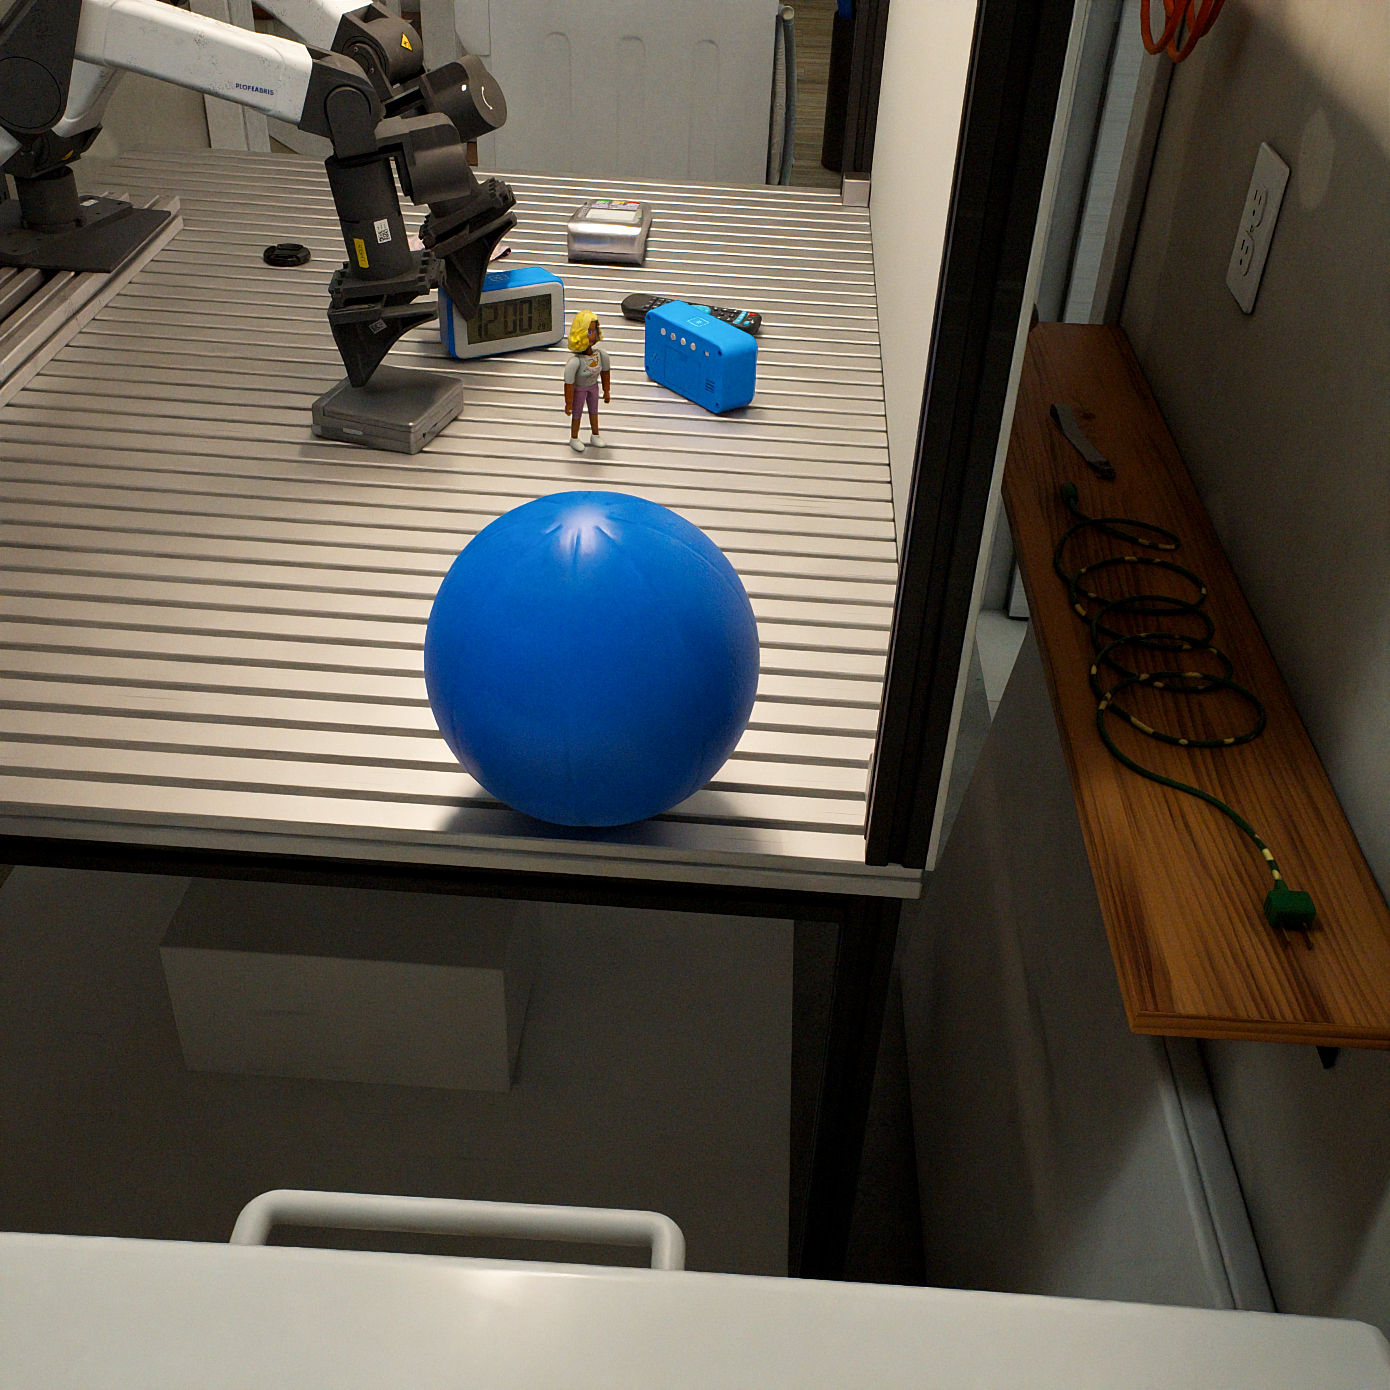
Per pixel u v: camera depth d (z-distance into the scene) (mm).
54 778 1072
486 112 1492
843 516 1415
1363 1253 920
